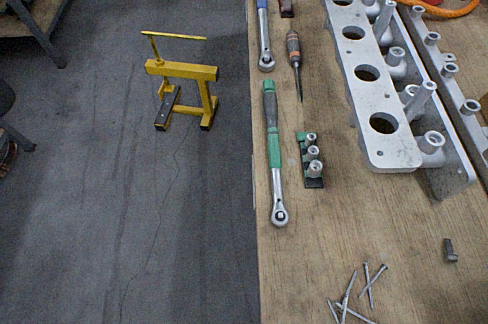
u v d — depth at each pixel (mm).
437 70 541
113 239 1304
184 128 1610
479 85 547
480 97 532
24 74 1869
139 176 1464
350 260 393
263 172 465
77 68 1884
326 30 642
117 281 1213
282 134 502
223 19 2106
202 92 1460
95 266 1246
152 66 1360
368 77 433
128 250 1277
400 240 404
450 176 402
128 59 1914
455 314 357
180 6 2204
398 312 360
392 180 451
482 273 380
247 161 1491
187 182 1439
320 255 397
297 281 381
